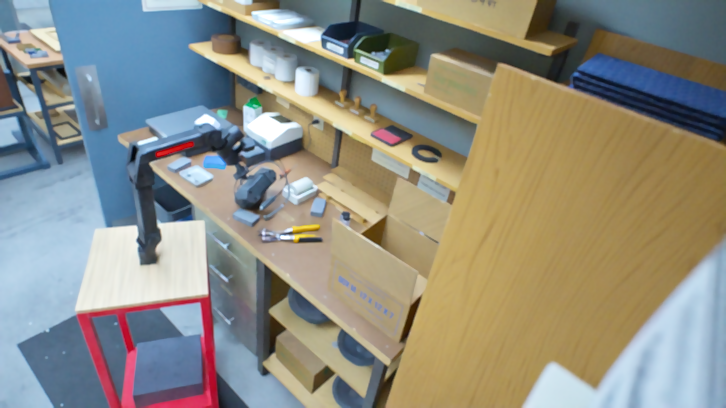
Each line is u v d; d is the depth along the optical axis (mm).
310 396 2009
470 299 1051
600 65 1088
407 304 1303
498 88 814
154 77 2326
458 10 1256
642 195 718
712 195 654
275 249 1685
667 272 736
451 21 1278
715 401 128
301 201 1939
